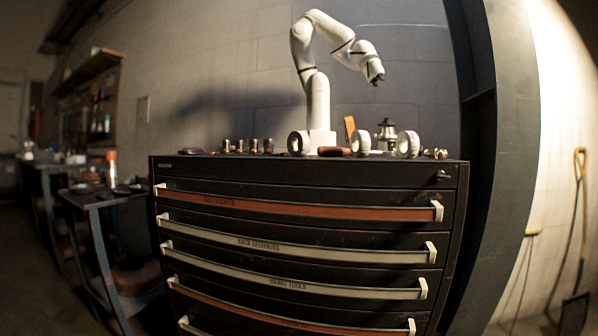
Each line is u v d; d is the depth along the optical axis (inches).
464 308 23.55
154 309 40.24
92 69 63.30
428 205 16.48
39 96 108.69
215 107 47.87
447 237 16.01
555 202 25.56
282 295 20.46
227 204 19.78
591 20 15.71
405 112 35.98
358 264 18.27
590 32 16.91
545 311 23.93
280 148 43.39
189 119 50.49
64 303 29.06
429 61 33.96
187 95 50.55
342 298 18.77
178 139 51.92
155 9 55.58
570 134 23.68
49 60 110.90
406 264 17.07
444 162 15.98
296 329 20.26
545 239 26.23
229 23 46.23
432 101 34.32
